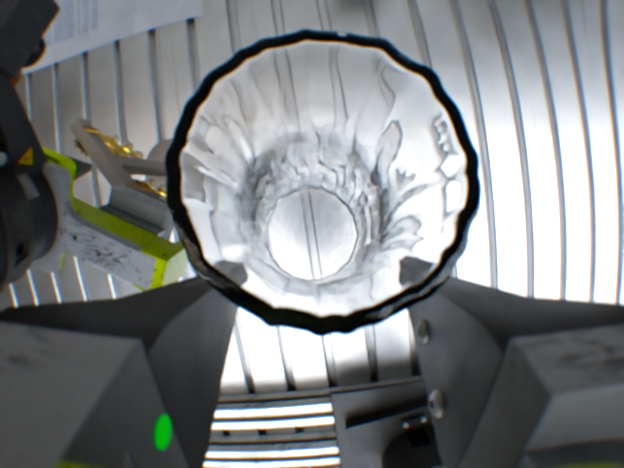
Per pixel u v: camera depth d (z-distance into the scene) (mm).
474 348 50
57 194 141
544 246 329
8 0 84
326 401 338
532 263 334
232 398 365
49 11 96
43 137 340
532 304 54
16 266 117
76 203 159
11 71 93
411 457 276
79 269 365
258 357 364
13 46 89
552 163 315
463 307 56
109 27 316
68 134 338
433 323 71
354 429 316
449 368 60
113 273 150
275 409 340
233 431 382
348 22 306
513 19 293
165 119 330
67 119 335
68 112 334
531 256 335
